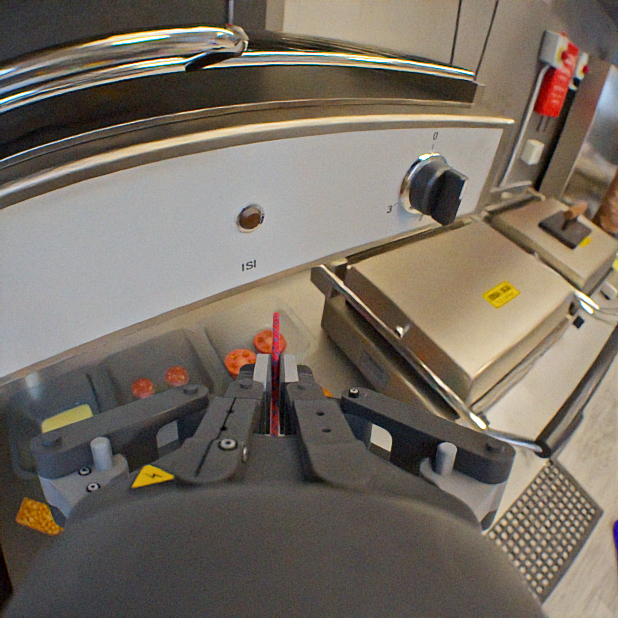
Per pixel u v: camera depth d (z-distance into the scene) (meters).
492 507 0.079
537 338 0.540
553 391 0.653
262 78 0.183
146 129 0.117
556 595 0.959
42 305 0.117
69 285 0.120
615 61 1.110
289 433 0.120
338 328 0.640
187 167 0.119
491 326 0.491
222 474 0.059
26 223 0.095
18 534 0.374
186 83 0.168
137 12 0.277
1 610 0.274
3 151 0.096
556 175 1.247
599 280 0.795
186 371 0.610
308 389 0.119
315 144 0.143
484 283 0.564
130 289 0.138
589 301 0.608
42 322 0.121
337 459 0.066
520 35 0.712
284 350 0.680
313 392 0.117
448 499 0.065
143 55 0.060
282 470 0.075
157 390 0.590
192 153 0.117
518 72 0.815
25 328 0.117
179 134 0.113
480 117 0.194
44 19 0.223
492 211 0.846
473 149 0.207
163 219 0.127
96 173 0.101
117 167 0.104
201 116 0.127
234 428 0.081
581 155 1.117
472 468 0.081
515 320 0.506
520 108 0.940
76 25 0.250
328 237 0.187
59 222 0.103
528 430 0.585
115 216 0.115
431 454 0.090
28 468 0.451
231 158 0.126
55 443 0.072
